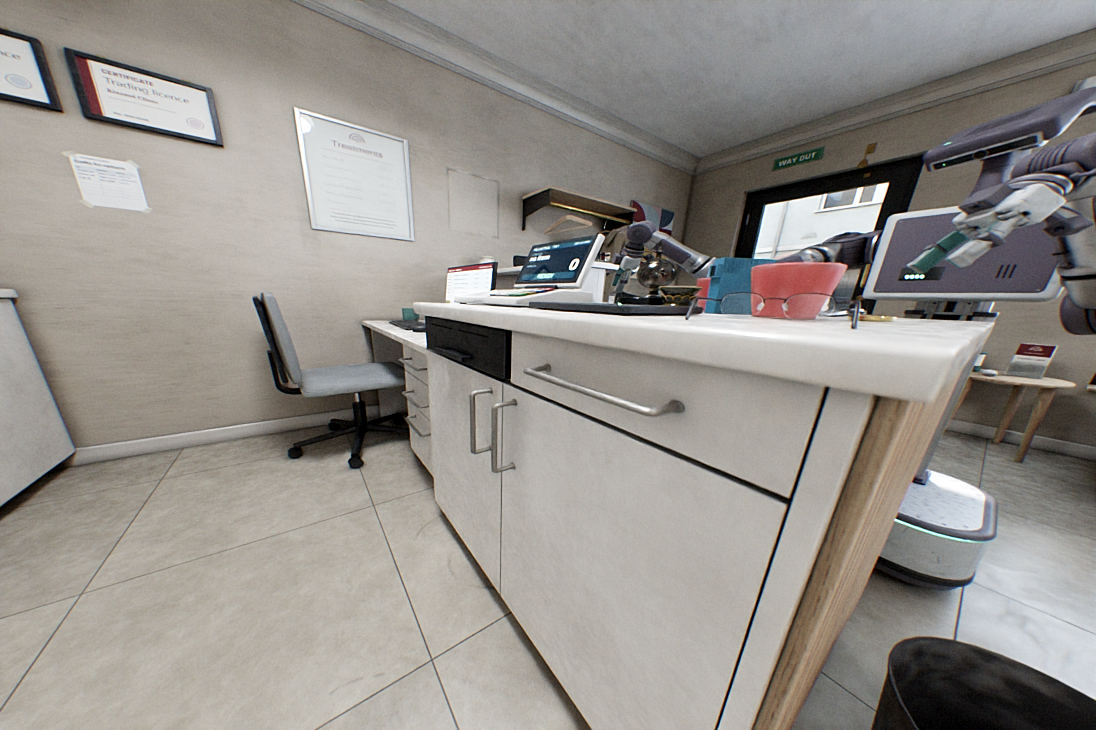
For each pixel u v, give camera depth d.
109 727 0.533
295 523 1.016
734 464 0.269
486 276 1.443
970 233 0.481
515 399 0.543
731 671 0.298
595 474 0.409
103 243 1.207
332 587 0.799
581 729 0.548
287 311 1.568
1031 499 1.267
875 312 2.168
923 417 0.306
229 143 1.319
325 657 0.645
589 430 0.407
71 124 1.104
